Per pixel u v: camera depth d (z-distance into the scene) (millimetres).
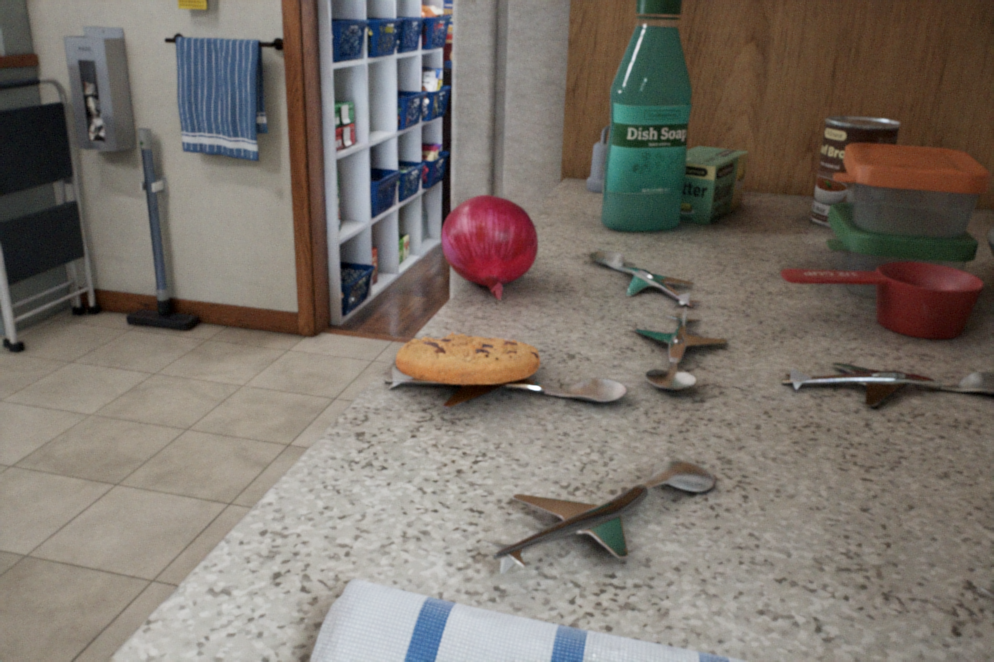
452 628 312
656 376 561
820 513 422
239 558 376
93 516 2021
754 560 385
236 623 338
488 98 1224
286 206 2970
